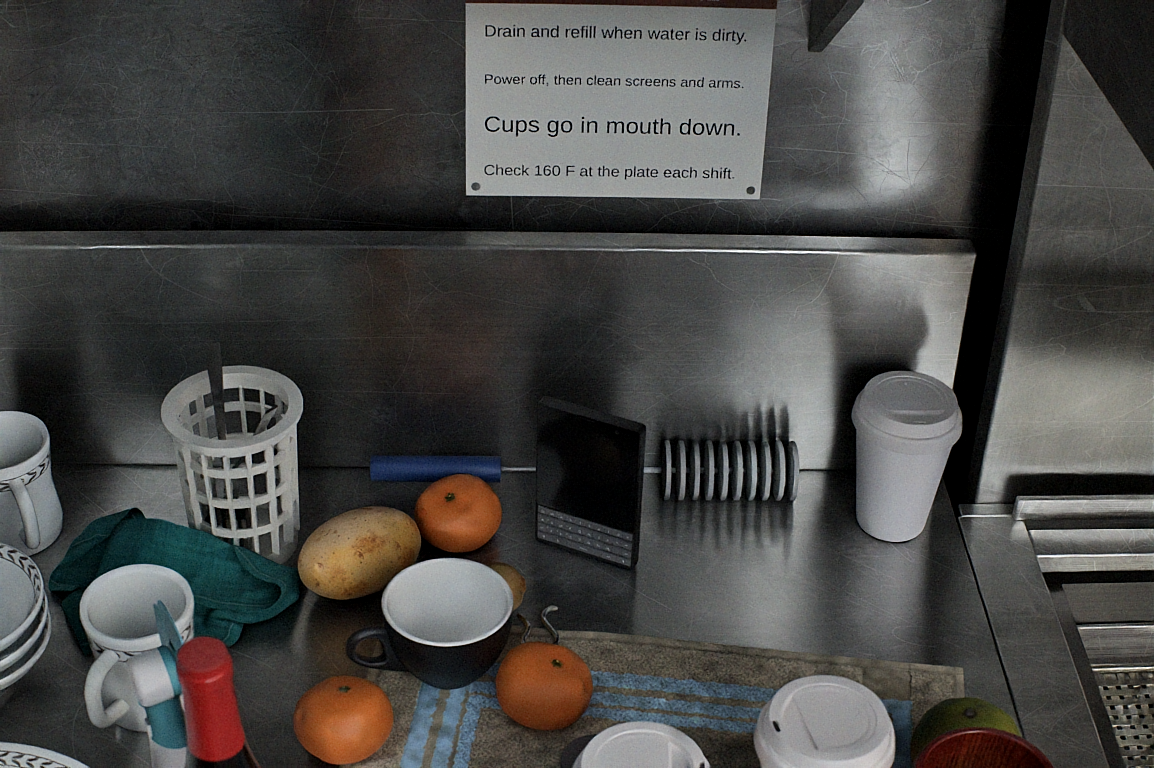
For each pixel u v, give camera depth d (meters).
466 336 1.413
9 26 1.294
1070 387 1.408
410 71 1.333
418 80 1.337
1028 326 1.372
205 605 1.295
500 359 1.427
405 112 1.353
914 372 1.407
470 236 1.378
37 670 1.263
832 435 1.483
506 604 1.256
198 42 1.311
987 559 1.411
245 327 1.401
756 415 1.468
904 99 1.360
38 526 1.323
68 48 1.307
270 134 1.358
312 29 1.309
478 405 1.452
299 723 1.180
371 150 1.370
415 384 1.438
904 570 1.397
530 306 1.399
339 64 1.327
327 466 1.484
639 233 1.391
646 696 1.263
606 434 1.324
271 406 1.372
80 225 1.397
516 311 1.402
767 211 1.414
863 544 1.424
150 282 1.373
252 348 1.412
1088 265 1.342
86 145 1.356
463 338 1.414
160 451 1.468
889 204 1.414
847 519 1.450
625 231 1.421
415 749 1.211
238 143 1.362
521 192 1.393
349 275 1.377
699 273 1.387
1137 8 1.064
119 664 1.179
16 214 1.388
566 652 1.237
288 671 1.277
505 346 1.420
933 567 1.401
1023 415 1.422
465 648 1.209
